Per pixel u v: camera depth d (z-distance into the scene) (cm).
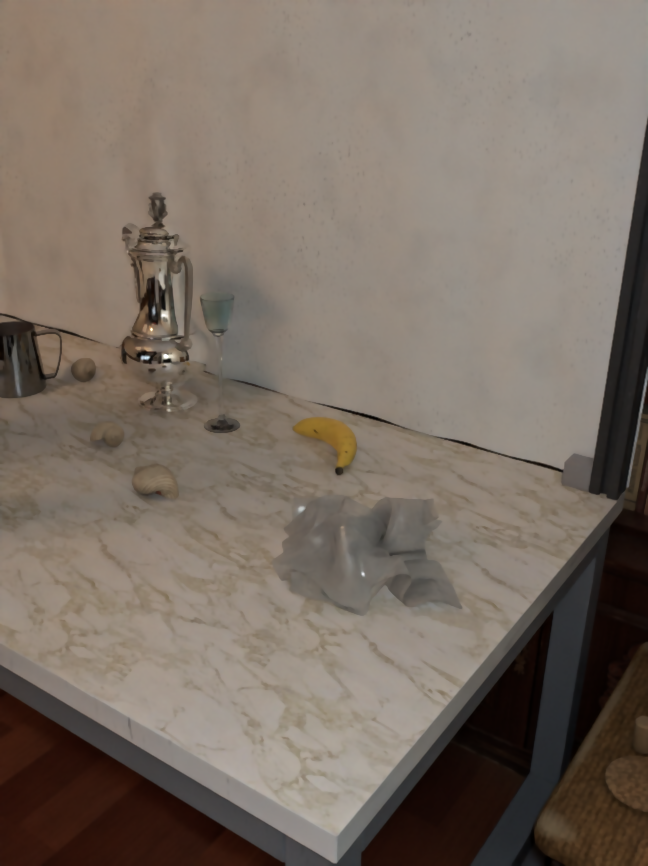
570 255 118.2
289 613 94.9
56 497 117.5
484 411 133.0
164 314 139.0
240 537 109.1
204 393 153.2
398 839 156.4
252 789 72.8
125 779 167.5
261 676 85.4
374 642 90.6
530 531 112.2
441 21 117.4
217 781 75.3
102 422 131.3
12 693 93.5
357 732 78.8
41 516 112.7
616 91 107.9
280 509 115.9
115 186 162.0
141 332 139.6
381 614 95.1
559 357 123.8
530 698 163.1
